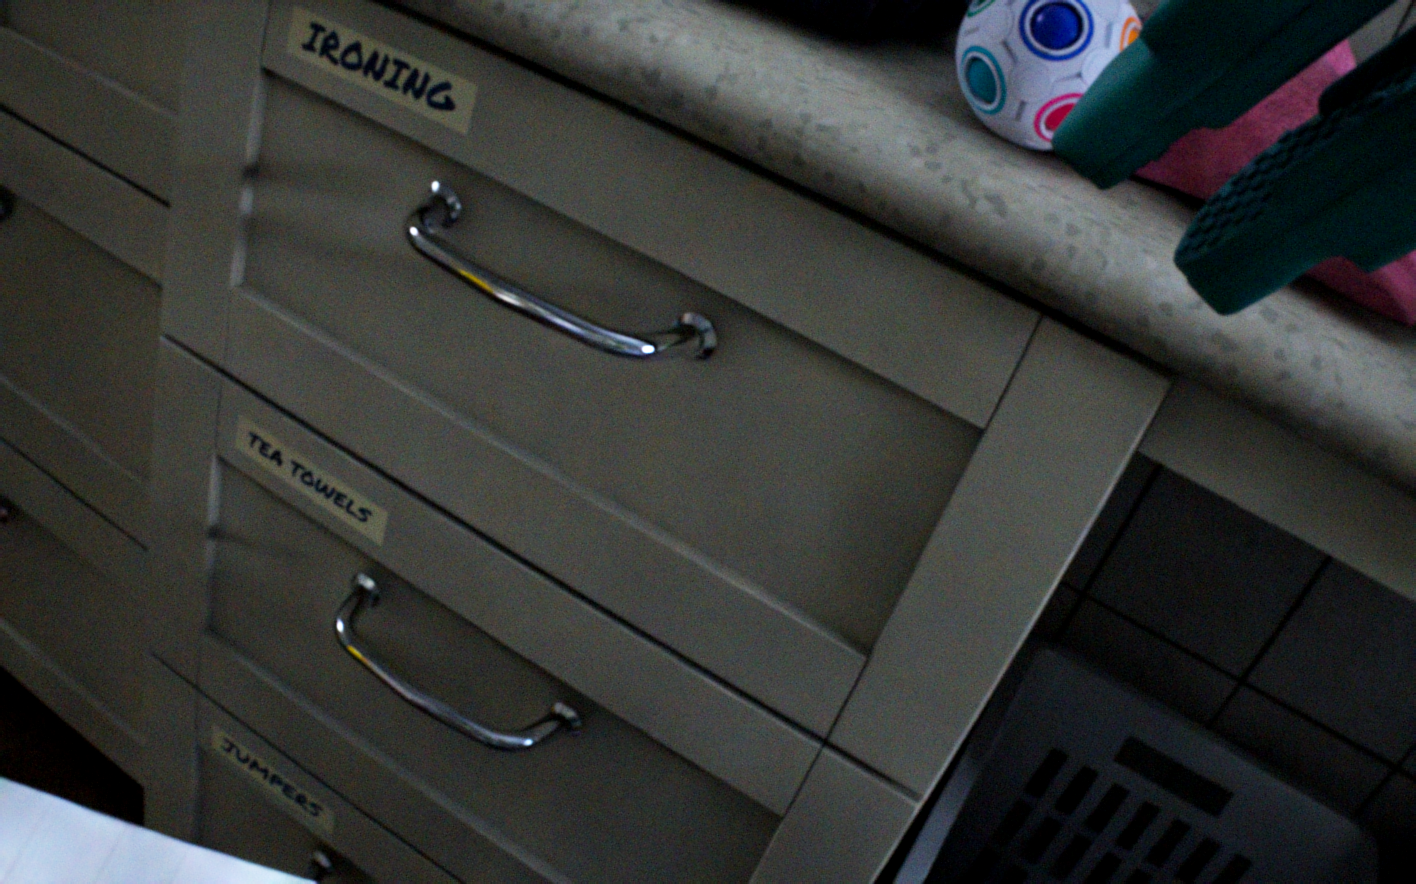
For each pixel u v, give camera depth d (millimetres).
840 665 501
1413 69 137
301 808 728
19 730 1089
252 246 575
